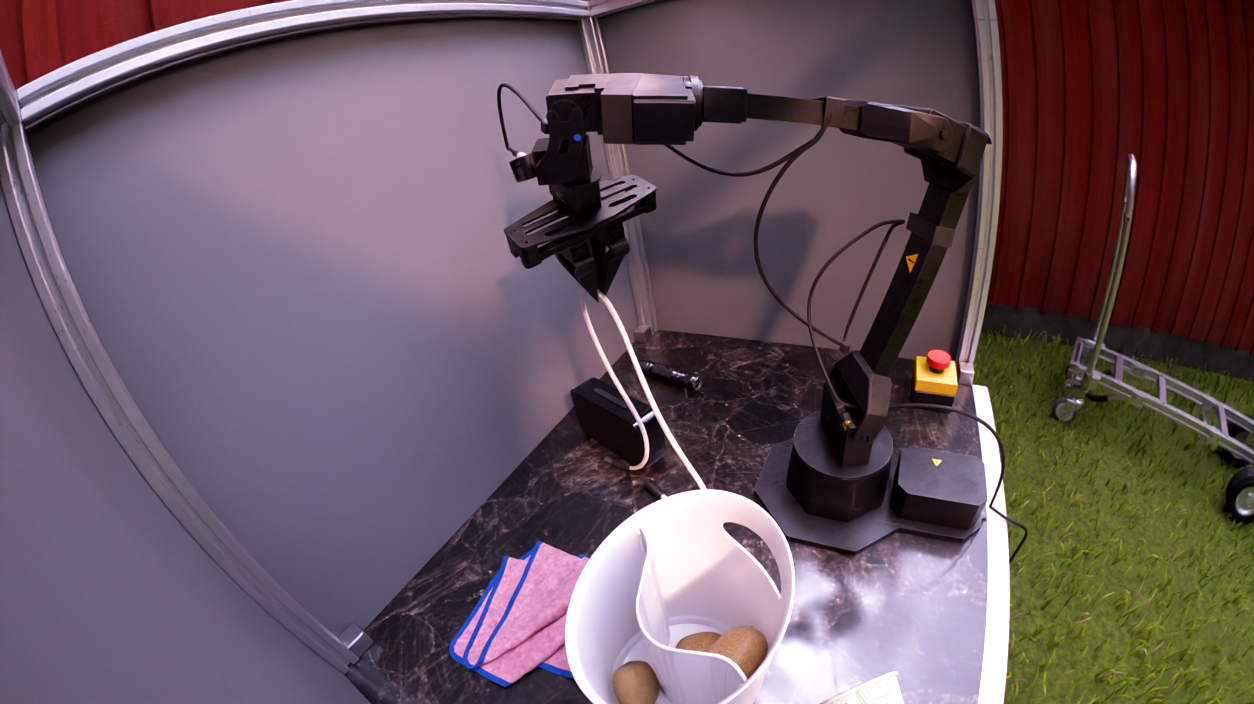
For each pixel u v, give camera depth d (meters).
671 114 0.298
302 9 0.293
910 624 0.358
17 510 0.056
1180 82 0.697
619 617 0.383
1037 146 1.433
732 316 0.880
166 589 0.147
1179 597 0.573
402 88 0.439
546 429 0.757
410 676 0.419
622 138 0.320
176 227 0.273
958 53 0.424
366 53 0.389
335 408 0.440
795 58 0.561
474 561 0.558
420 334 0.526
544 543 0.555
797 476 0.511
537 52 0.605
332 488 0.442
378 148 0.434
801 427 0.534
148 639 0.093
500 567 0.533
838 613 0.397
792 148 0.646
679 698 0.326
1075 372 1.319
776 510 0.523
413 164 0.477
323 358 0.422
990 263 0.534
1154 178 1.056
